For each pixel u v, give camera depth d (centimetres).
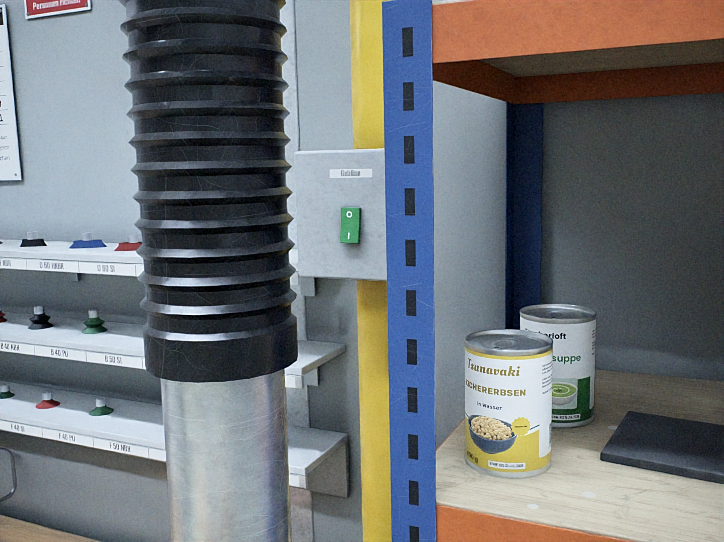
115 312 124.8
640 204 86.3
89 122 121.1
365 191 74.7
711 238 83.5
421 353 53.7
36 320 120.0
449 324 98.9
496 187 93.4
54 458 136.9
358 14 79.5
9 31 125.8
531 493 56.4
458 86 67.0
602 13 45.3
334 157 75.6
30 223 130.5
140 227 50.5
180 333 50.0
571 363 69.0
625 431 66.5
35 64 124.3
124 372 126.0
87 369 129.7
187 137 47.3
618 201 87.3
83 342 110.2
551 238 91.3
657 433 65.9
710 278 84.2
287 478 56.9
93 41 118.2
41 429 116.6
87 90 120.2
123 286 123.2
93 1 117.0
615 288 88.9
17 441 140.7
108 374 127.7
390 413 55.5
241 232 49.3
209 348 49.5
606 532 50.3
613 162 86.9
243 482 52.5
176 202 48.3
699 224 83.9
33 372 135.9
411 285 53.2
